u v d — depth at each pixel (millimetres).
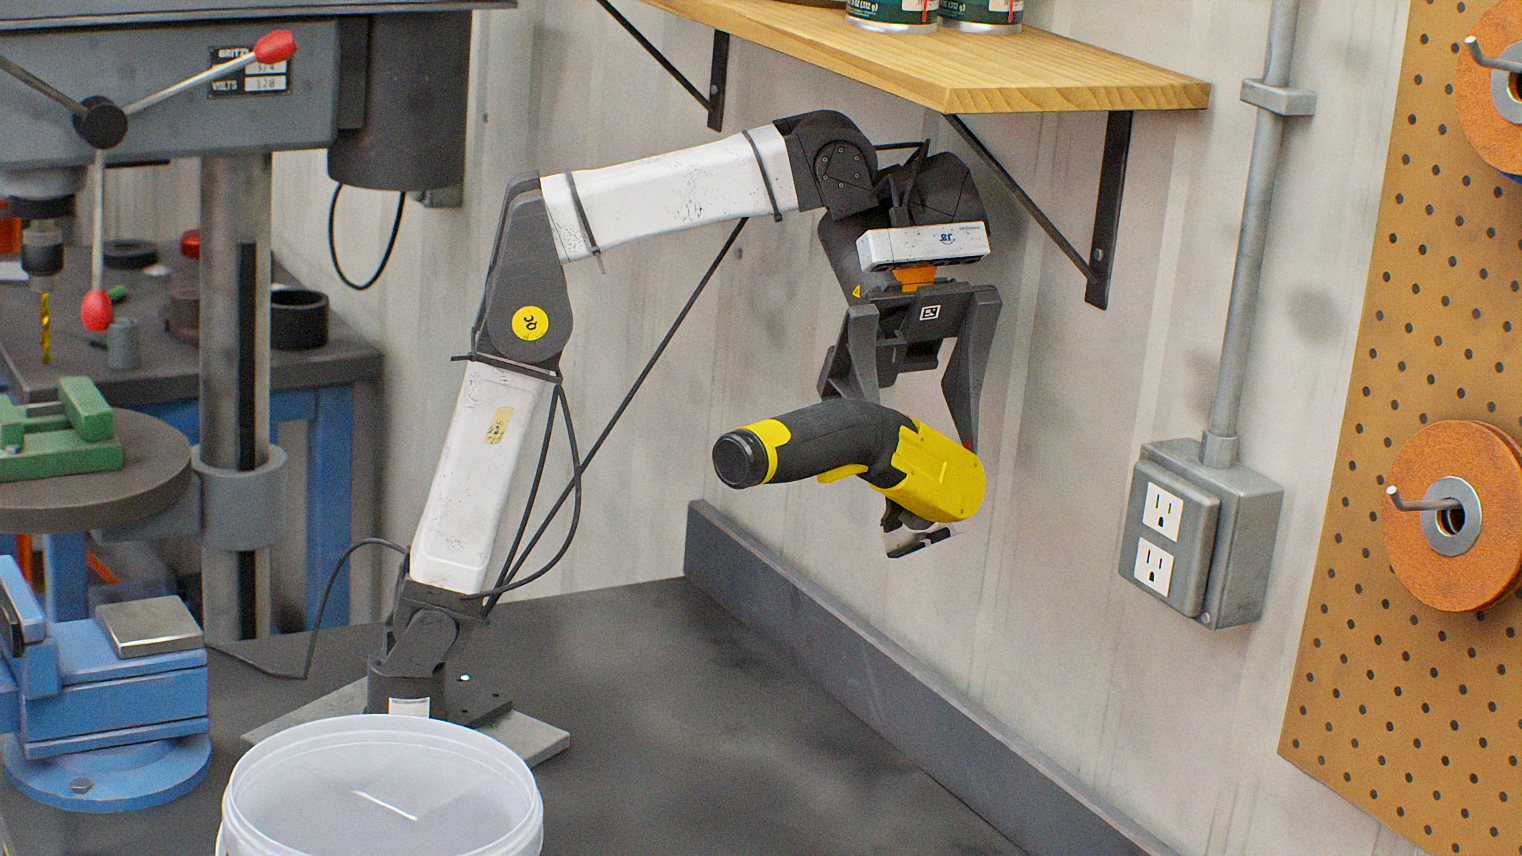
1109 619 1598
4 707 1576
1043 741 1683
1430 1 1213
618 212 1565
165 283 3014
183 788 1629
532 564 2526
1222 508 1401
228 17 2048
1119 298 1542
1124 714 1589
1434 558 1220
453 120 2247
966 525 1744
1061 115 1588
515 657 1907
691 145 2074
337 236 3009
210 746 1681
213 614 2364
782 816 1682
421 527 1657
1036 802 1631
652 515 2237
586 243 1566
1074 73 1406
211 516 2295
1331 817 1402
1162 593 1440
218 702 1777
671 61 2107
